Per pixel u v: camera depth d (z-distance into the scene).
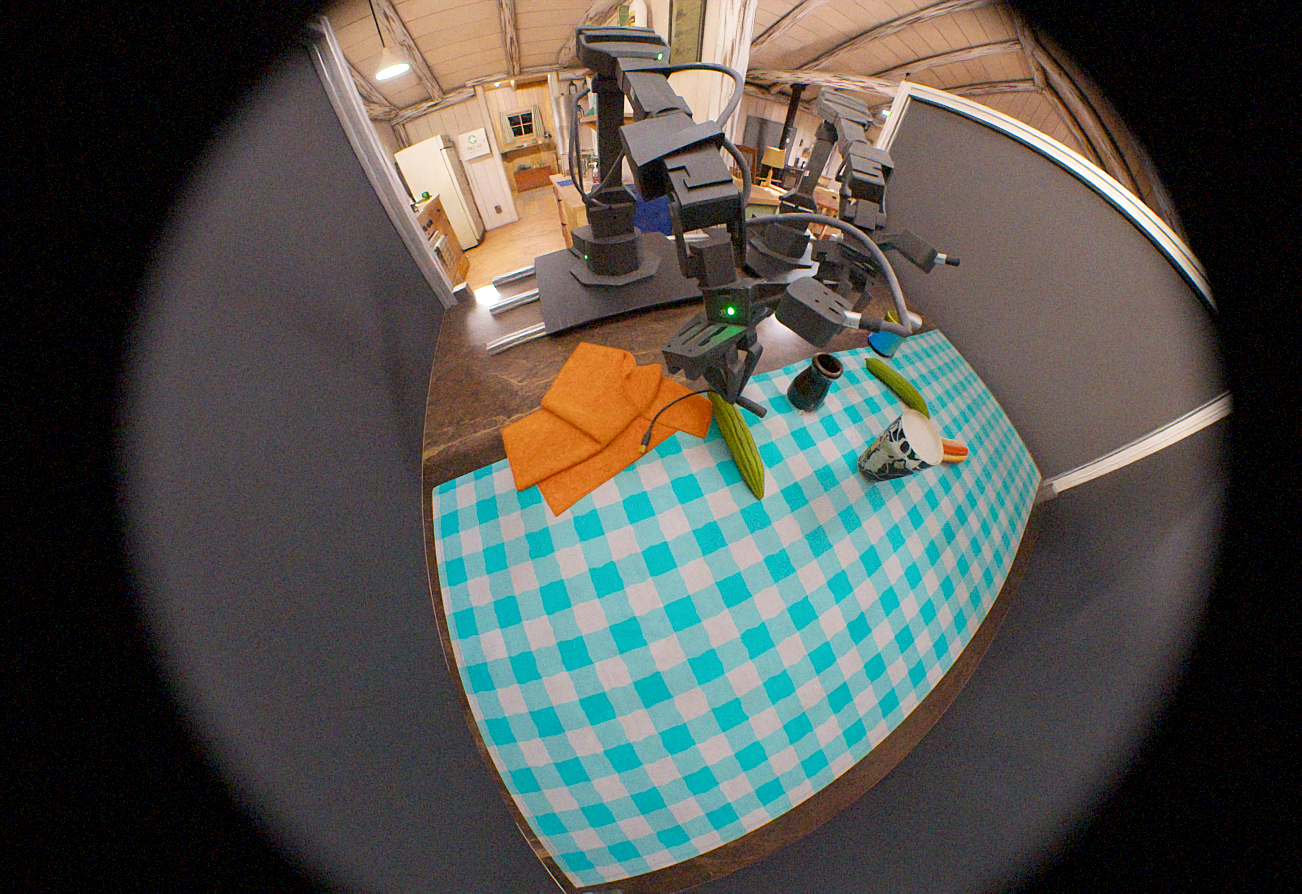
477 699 0.203
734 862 0.119
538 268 0.522
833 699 0.223
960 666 0.220
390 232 0.268
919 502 0.341
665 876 0.108
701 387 0.408
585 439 0.351
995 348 0.454
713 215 0.154
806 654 0.251
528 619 0.256
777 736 0.206
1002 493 0.356
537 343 0.439
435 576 0.262
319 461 0.144
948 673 0.219
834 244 0.216
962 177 0.297
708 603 0.278
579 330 0.456
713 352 0.216
